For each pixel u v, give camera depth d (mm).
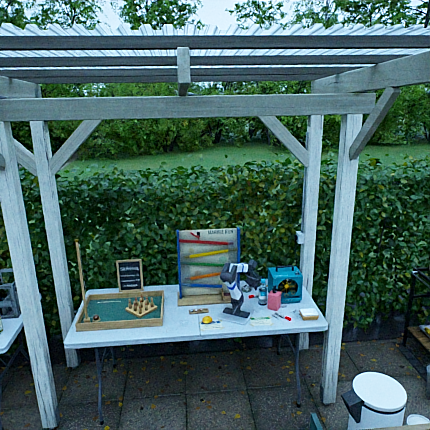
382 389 2357
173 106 2231
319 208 3393
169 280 3529
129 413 2984
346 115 2362
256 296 3157
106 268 3339
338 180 2523
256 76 2903
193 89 18900
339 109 2329
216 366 3478
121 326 2749
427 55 1616
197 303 3038
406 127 16679
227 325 2780
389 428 974
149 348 3727
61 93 15501
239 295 2835
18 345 3514
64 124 13764
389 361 3510
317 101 2302
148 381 3308
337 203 2555
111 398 3132
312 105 2307
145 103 2212
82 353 3669
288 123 14868
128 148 14781
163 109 2231
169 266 3686
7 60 1844
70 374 3409
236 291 2804
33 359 2629
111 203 3565
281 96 2274
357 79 2252
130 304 2927
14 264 2418
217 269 3117
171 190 3303
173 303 3077
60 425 2885
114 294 3116
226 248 3070
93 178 3229
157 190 3248
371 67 2085
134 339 2643
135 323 2753
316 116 2984
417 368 3417
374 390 2351
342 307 2746
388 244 4135
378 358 3551
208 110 2257
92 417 2952
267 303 3058
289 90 15462
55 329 3497
